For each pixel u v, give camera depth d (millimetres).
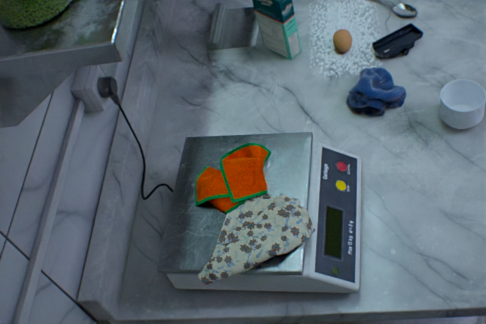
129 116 1262
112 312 1069
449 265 1012
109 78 1092
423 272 1015
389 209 1101
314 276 974
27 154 919
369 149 1190
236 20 1511
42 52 616
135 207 1220
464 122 1136
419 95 1244
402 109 1232
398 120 1217
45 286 936
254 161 1050
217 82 1395
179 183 1108
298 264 958
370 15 1419
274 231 987
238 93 1359
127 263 1154
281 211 1006
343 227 1045
